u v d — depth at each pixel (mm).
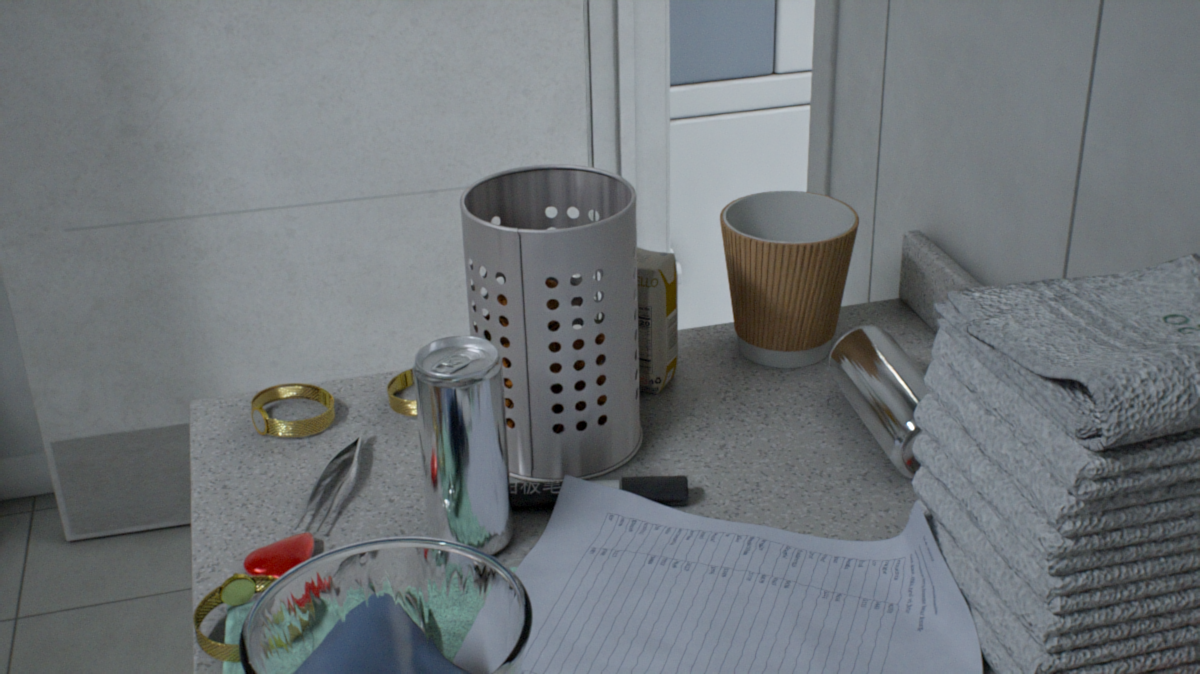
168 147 2116
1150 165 871
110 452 2316
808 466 981
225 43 2066
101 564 2327
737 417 1041
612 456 980
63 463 2307
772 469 979
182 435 2331
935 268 1129
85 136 2082
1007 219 1049
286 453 1013
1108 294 779
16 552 2362
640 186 2374
